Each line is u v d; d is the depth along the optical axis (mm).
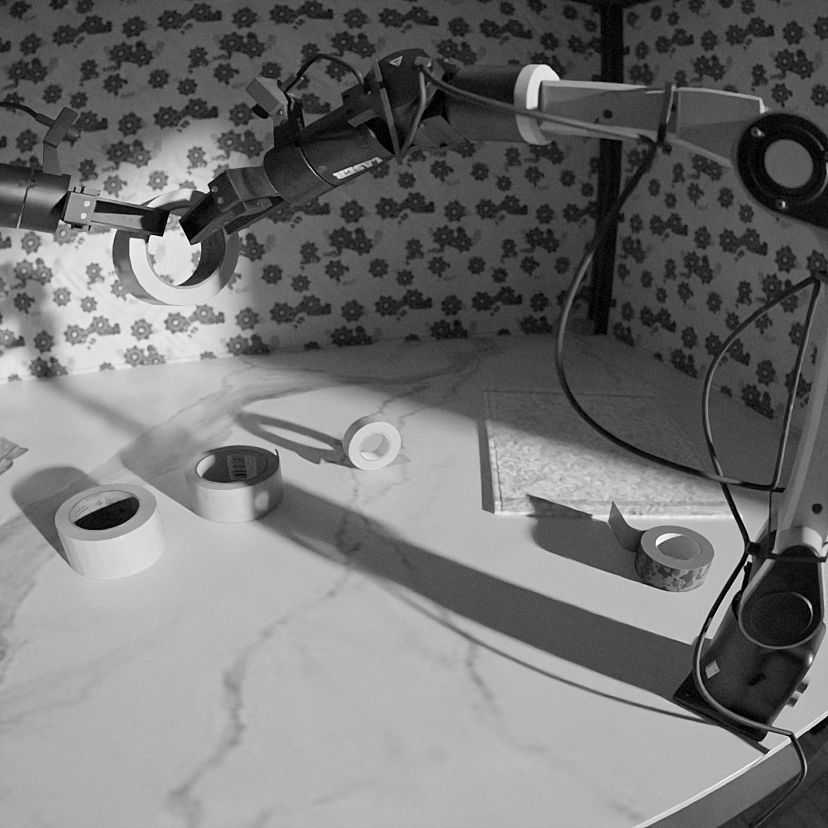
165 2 819
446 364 1130
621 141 1173
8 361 1006
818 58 624
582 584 531
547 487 696
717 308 1004
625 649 445
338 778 330
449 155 1123
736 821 834
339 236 1129
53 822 253
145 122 917
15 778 277
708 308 1028
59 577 502
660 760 331
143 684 393
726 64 819
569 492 685
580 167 1214
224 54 906
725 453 786
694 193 1001
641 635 459
